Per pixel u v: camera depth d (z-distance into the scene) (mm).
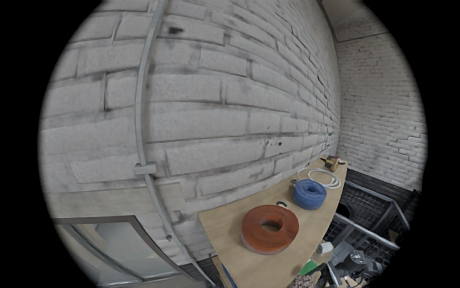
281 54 233
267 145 274
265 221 179
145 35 80
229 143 219
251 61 196
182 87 149
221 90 185
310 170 416
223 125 203
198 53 142
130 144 125
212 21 124
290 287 261
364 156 814
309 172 386
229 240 149
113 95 89
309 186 259
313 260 395
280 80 249
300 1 219
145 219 154
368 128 731
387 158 500
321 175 361
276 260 101
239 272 87
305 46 298
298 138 357
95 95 69
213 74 169
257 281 72
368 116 704
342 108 1057
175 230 197
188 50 130
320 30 408
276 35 206
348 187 1023
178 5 78
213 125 193
